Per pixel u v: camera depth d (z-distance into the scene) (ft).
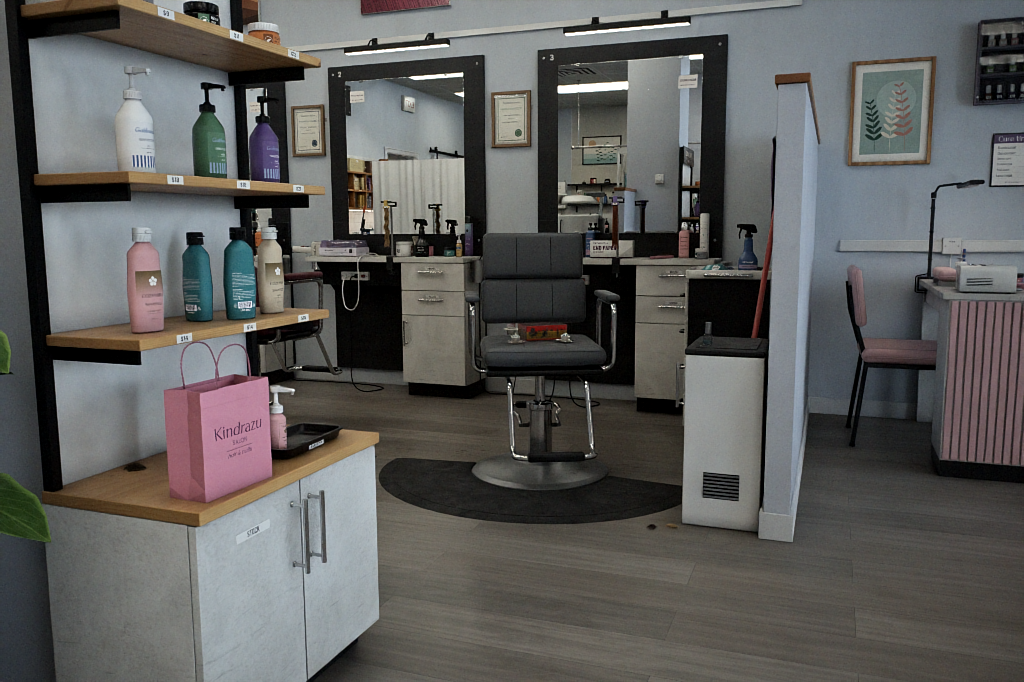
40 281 5.018
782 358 8.945
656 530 9.498
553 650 6.807
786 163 8.691
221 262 6.586
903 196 14.540
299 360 19.367
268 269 6.234
